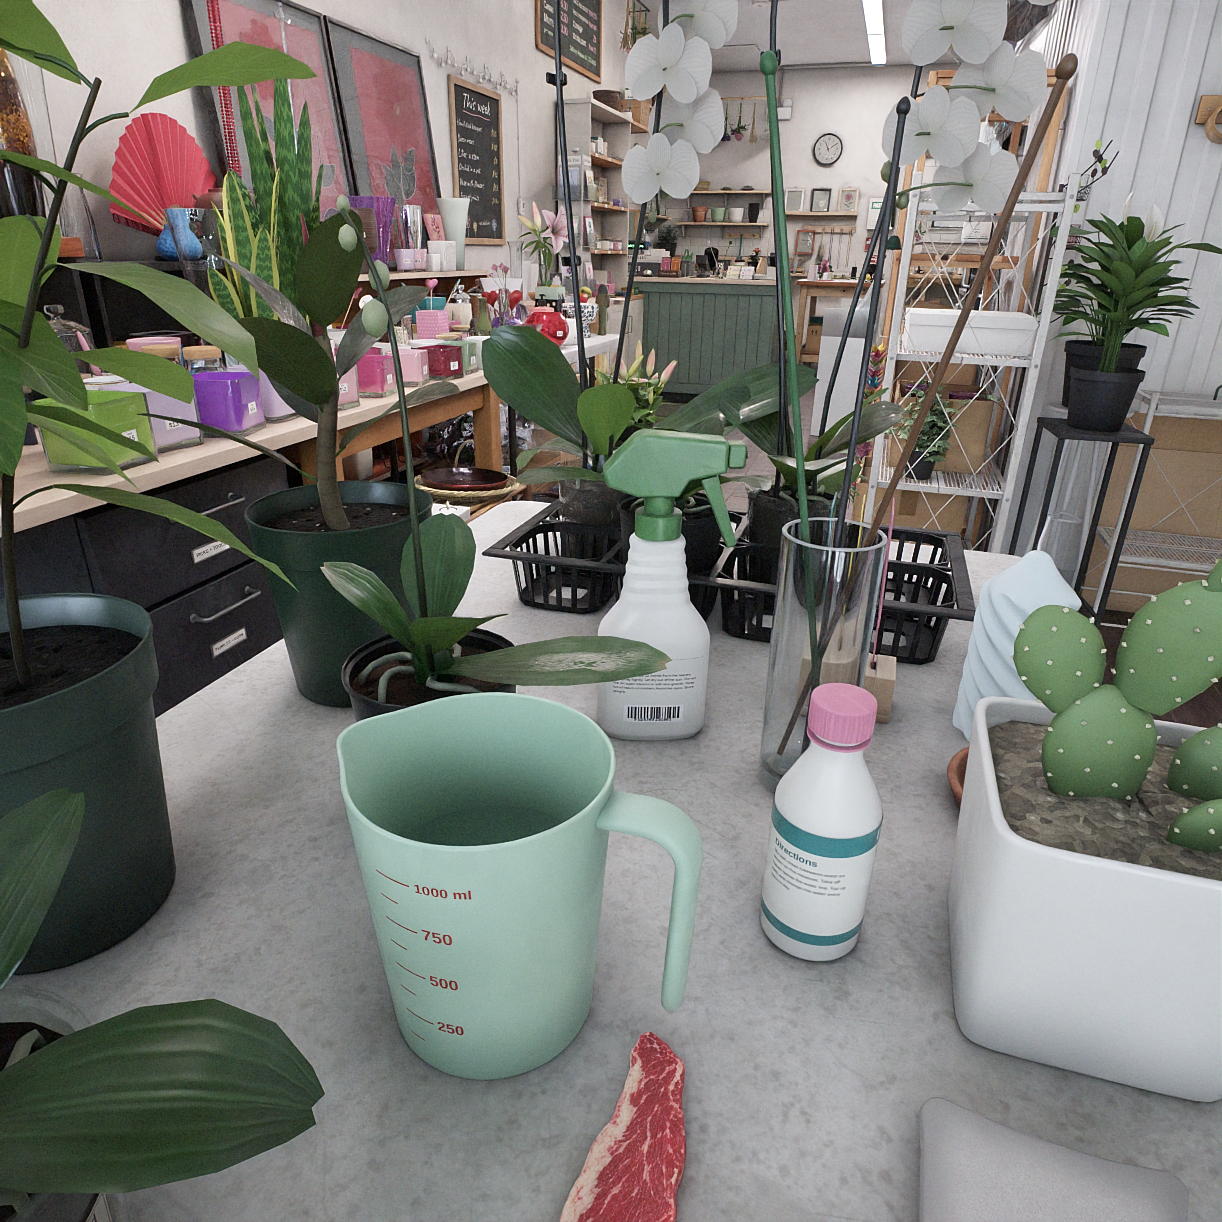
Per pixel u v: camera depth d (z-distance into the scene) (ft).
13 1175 0.673
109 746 1.327
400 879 1.052
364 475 10.406
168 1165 0.675
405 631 1.671
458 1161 1.116
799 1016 1.340
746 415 2.927
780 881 1.412
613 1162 1.085
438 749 1.357
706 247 31.439
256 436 5.234
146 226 7.259
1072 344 7.187
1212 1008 1.110
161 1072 0.761
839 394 16.947
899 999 1.373
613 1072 1.244
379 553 2.030
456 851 1.003
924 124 2.352
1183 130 7.414
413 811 1.355
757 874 1.650
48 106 6.766
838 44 24.790
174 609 4.930
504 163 14.614
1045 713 1.447
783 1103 1.200
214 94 8.197
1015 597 1.927
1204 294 7.862
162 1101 0.737
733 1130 1.162
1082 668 1.167
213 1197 1.064
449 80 12.461
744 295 19.376
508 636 2.649
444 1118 1.172
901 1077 1.240
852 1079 1.237
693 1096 1.209
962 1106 1.197
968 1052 1.280
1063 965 1.158
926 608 2.369
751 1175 1.104
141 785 1.424
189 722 2.143
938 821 1.810
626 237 19.441
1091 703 1.181
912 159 2.398
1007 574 1.978
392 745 1.299
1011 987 1.207
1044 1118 1.179
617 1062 1.260
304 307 1.894
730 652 2.565
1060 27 9.398
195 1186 1.076
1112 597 9.006
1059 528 8.146
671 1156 1.094
